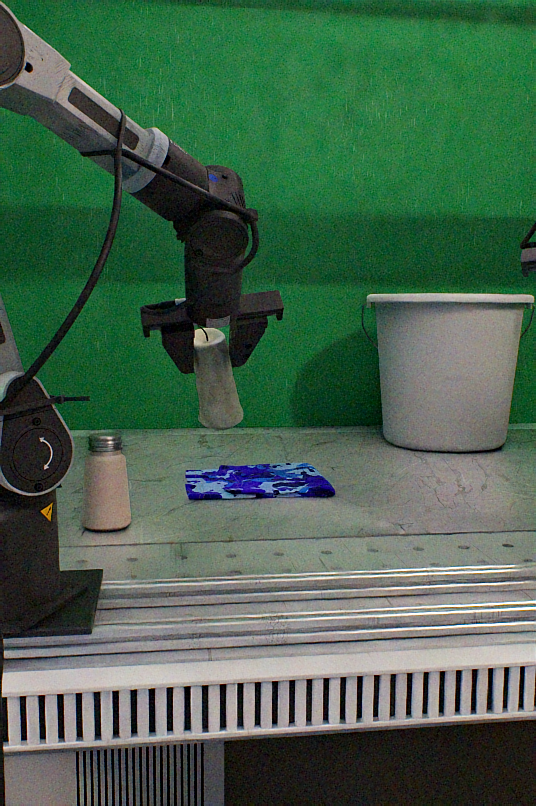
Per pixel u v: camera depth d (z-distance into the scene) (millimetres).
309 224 1647
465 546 860
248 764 1419
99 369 1624
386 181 1660
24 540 587
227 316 807
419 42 1635
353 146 1640
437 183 1673
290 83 1607
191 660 583
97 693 549
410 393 1389
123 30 1550
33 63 568
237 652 593
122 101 1566
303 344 1673
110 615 661
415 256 1689
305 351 1676
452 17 1637
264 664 580
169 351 857
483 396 1365
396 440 1434
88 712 547
